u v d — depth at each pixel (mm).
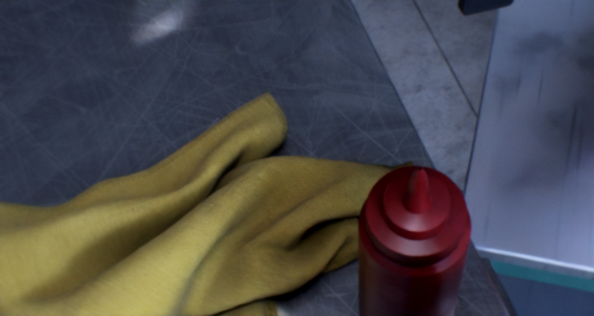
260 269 649
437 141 1750
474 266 673
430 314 557
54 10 788
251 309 653
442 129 1760
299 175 688
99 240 670
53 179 718
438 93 1795
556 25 832
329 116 732
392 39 1853
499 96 803
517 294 1275
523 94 803
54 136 735
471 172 773
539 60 817
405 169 518
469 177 771
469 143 1745
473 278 669
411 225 493
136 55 765
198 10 781
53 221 668
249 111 731
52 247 657
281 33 768
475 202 761
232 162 698
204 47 765
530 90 804
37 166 724
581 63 814
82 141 732
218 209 652
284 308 666
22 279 650
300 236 659
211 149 717
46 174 721
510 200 760
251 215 669
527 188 764
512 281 1284
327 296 668
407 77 1813
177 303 639
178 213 673
